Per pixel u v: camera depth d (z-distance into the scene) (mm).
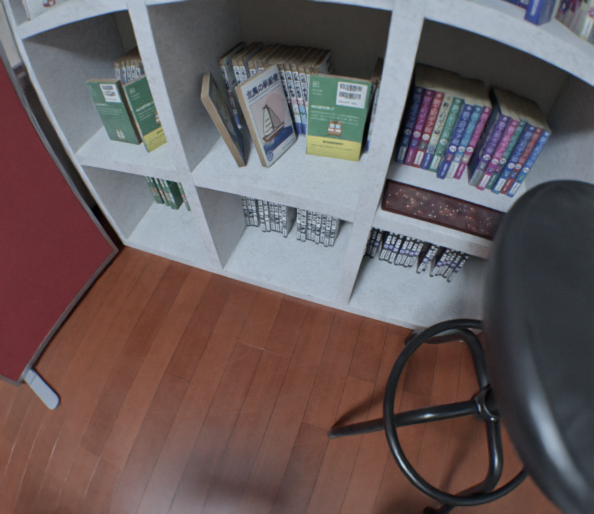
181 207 1087
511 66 486
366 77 633
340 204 581
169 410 758
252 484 665
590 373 145
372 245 927
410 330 880
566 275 184
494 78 524
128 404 759
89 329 873
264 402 777
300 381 808
